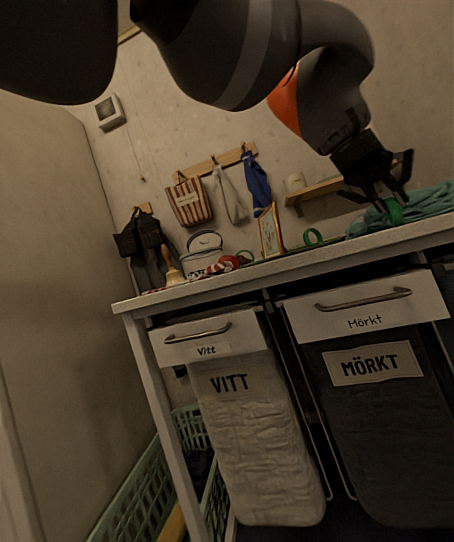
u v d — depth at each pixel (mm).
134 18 230
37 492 474
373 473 385
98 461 616
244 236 923
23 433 486
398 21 568
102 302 830
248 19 207
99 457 622
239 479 444
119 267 995
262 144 902
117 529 555
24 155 731
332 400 409
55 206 778
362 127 342
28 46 163
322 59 297
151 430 839
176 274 586
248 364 439
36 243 665
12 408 483
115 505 576
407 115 642
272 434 425
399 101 652
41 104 887
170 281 577
